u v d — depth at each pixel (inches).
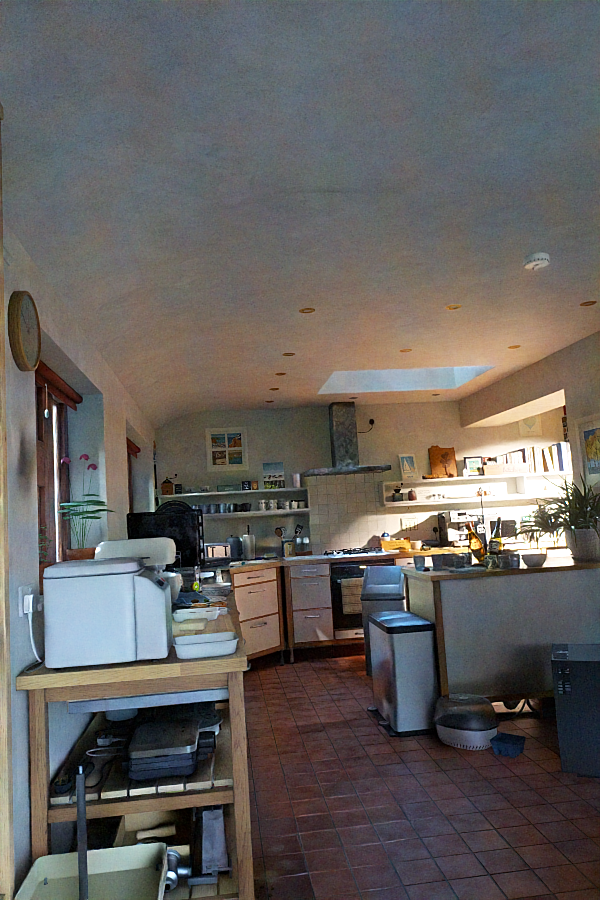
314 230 100.61
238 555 248.84
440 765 132.00
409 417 270.22
